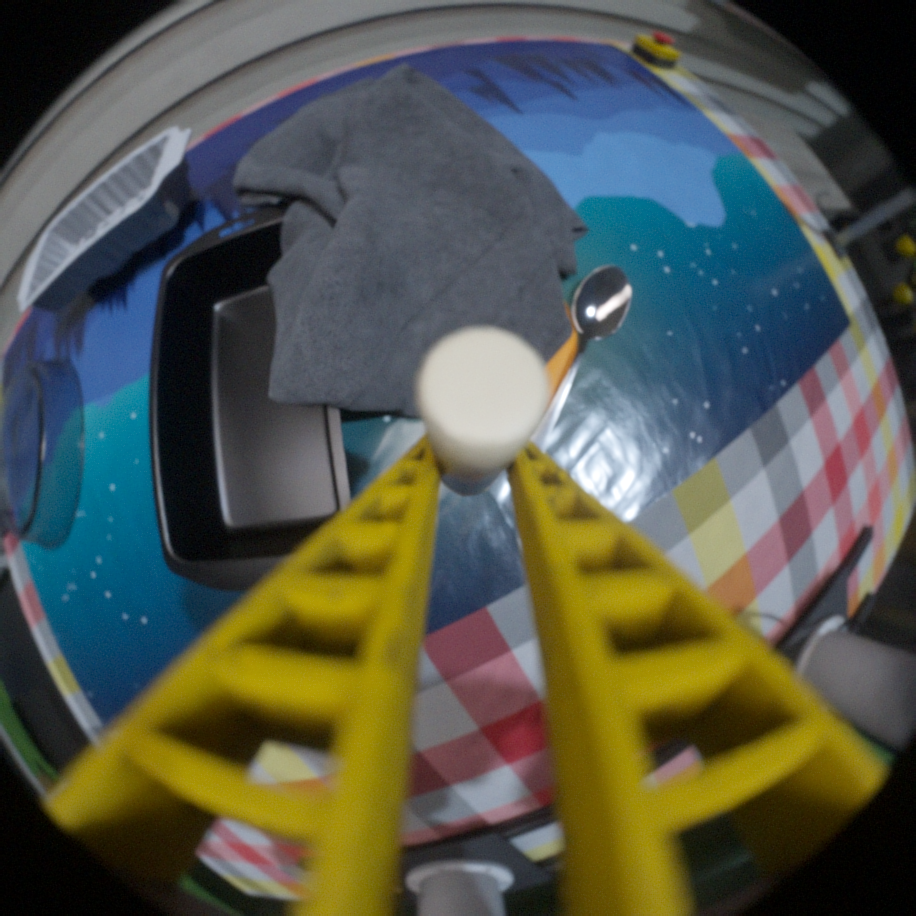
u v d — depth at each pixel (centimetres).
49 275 20.9
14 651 66.7
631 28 30.5
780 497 28.7
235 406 27.6
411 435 28.0
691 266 29.3
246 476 27.4
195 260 22.4
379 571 5.2
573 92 30.2
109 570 26.7
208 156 28.8
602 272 26.7
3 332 29.1
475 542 27.8
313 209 21.2
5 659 65.4
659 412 28.6
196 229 28.3
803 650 25.2
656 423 28.5
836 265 30.8
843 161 77.0
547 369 28.4
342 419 27.9
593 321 28.5
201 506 24.9
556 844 26.6
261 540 24.7
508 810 26.9
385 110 22.0
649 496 28.3
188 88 22.3
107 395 27.4
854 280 31.0
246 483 27.4
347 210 18.8
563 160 29.5
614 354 28.6
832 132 51.9
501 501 28.0
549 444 28.2
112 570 26.8
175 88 20.7
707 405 28.7
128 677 26.2
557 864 24.5
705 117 31.1
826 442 29.2
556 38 31.3
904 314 75.3
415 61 30.0
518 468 7.1
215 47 17.8
